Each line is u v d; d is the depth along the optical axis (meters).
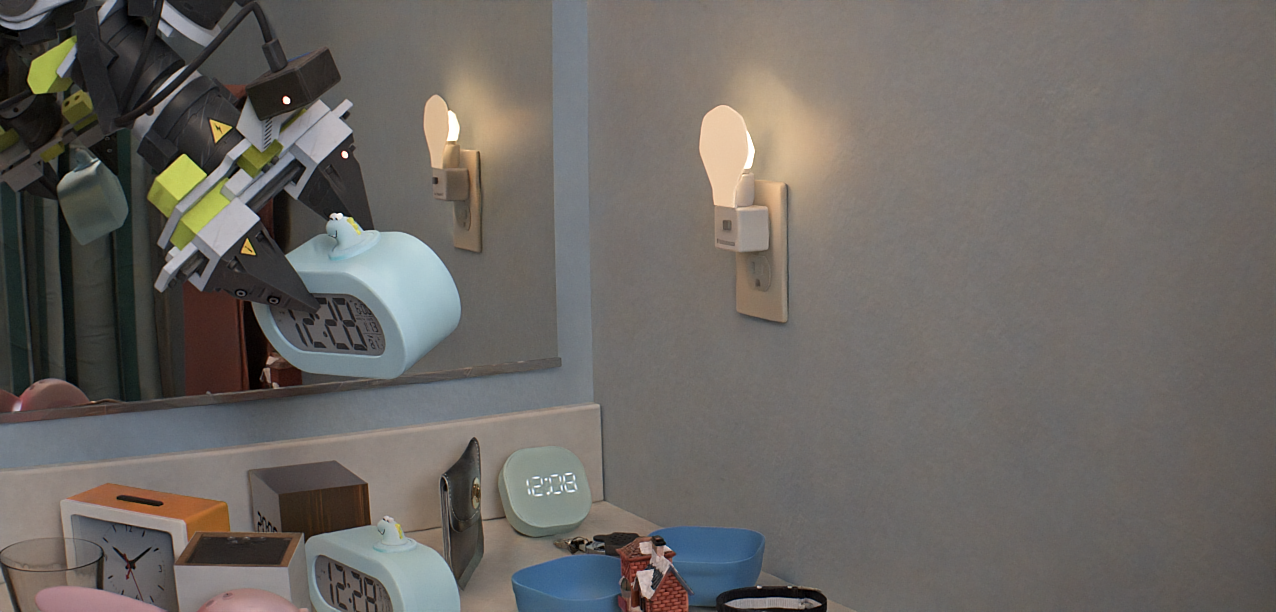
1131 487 1.011
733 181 1.280
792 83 1.281
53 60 0.895
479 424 1.464
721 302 1.374
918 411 1.174
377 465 1.398
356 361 0.920
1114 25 1.010
